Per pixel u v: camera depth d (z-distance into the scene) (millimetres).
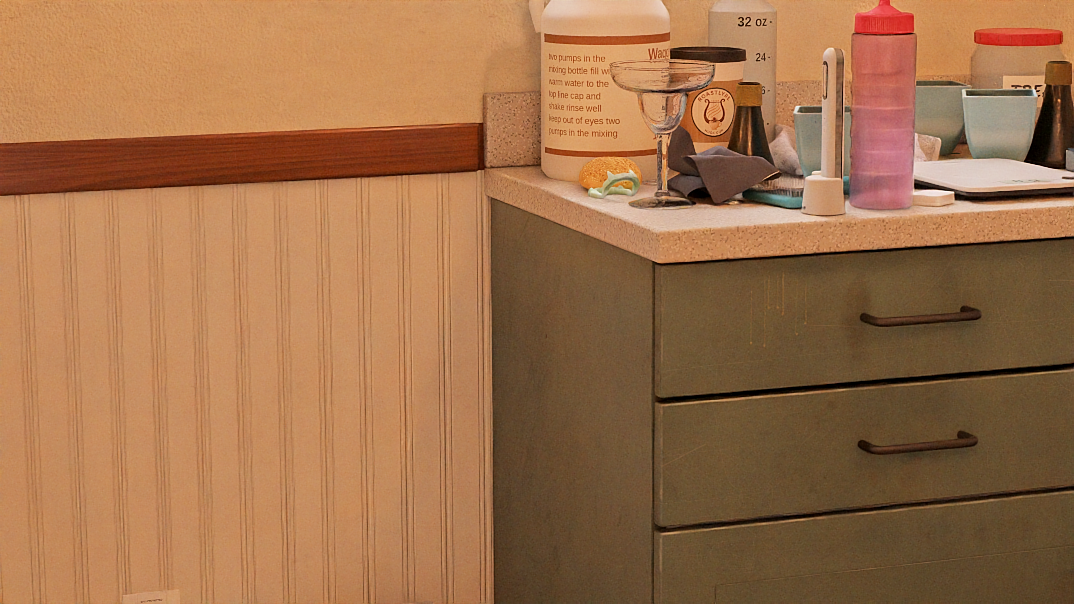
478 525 3204
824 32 3253
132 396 3025
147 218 2996
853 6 3261
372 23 3049
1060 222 2768
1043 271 2782
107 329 3002
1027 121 3029
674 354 2649
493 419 3167
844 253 2698
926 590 2798
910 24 2716
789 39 3238
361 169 3062
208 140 2993
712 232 2629
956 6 3311
